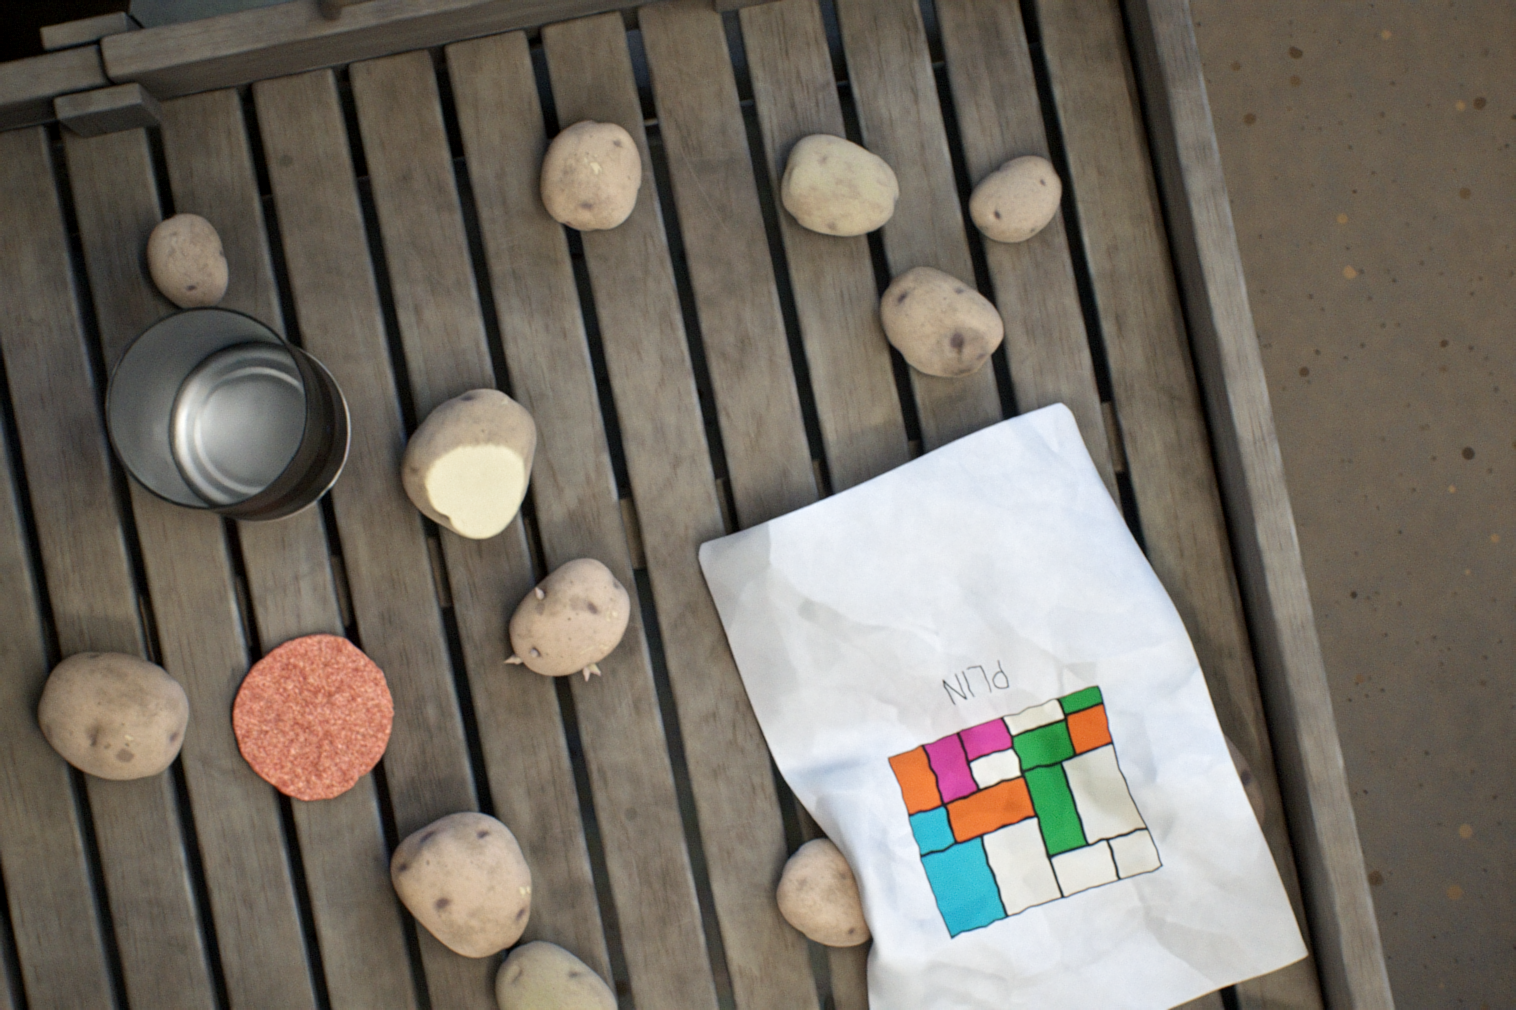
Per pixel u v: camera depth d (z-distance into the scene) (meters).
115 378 1.906
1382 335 2.927
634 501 2.103
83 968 2.090
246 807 2.093
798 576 2.059
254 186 2.107
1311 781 2.016
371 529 2.099
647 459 2.101
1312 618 2.020
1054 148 2.244
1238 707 2.097
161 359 1.997
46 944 2.090
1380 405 2.925
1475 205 2.931
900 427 2.102
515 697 2.096
